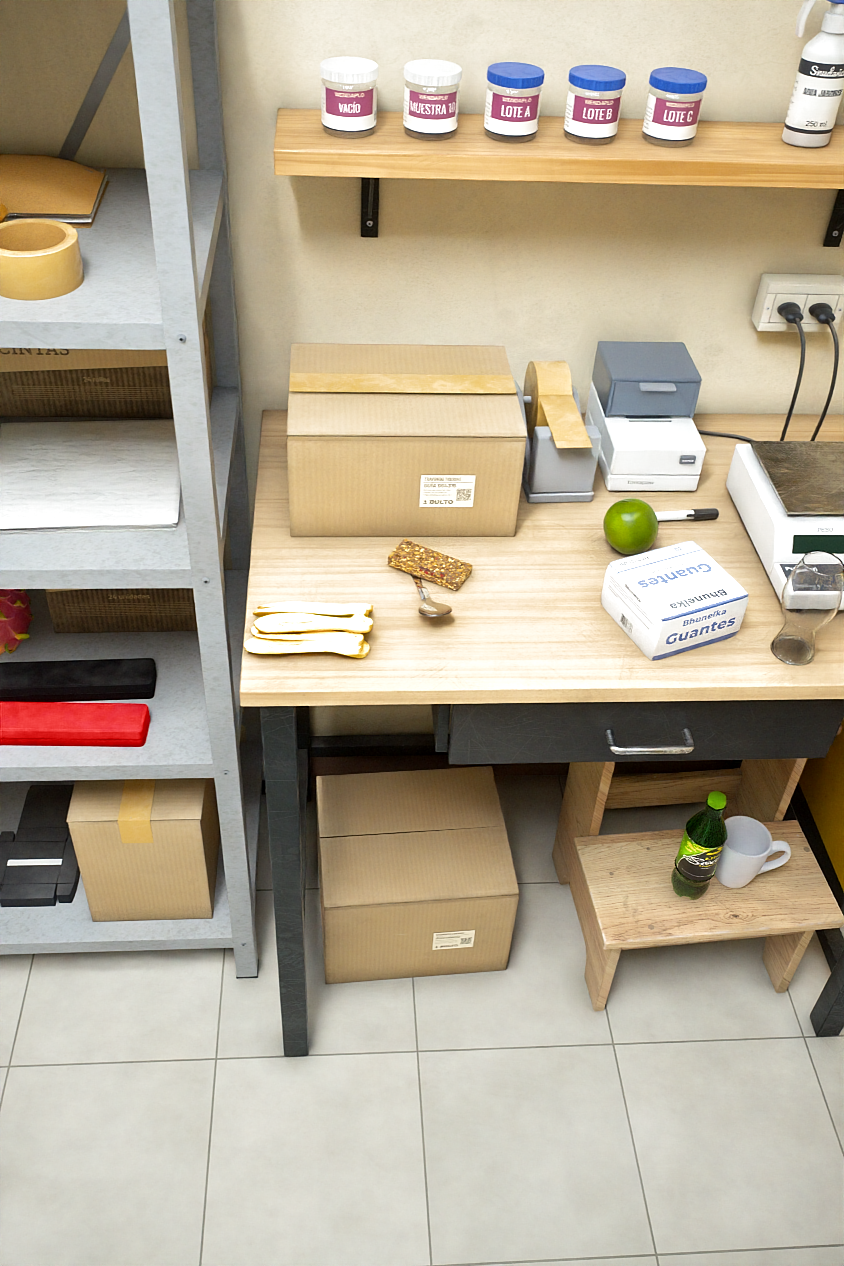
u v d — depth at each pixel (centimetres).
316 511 146.7
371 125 137.0
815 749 143.0
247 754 219.1
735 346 171.8
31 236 122.4
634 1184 172.6
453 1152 175.0
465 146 136.9
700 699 132.7
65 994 192.0
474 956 195.3
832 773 210.2
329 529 148.7
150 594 175.1
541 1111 180.6
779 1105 183.2
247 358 167.9
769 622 140.7
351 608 134.3
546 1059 187.3
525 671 131.9
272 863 151.2
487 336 168.1
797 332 170.9
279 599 139.6
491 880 186.2
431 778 202.2
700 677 132.5
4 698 165.9
